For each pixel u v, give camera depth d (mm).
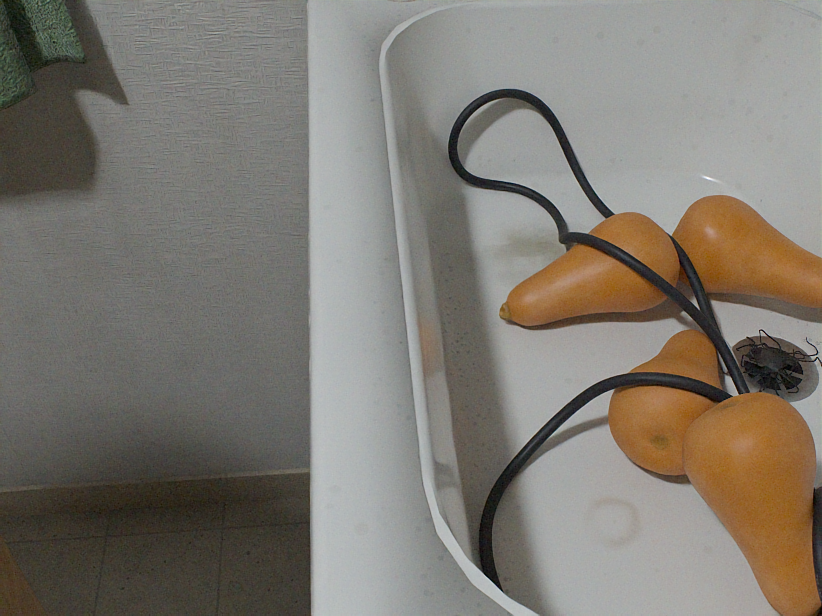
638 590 510
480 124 725
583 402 551
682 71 716
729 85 717
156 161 886
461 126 704
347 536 375
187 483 1250
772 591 485
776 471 460
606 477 560
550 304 621
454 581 362
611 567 520
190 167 895
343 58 621
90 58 805
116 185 903
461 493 522
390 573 364
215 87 835
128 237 950
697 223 631
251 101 848
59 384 1100
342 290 471
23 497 1242
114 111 844
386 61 624
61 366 1079
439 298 657
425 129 694
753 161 726
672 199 741
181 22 788
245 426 1186
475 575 365
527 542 530
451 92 702
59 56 774
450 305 658
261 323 1055
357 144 556
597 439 580
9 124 845
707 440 475
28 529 1259
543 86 714
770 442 460
